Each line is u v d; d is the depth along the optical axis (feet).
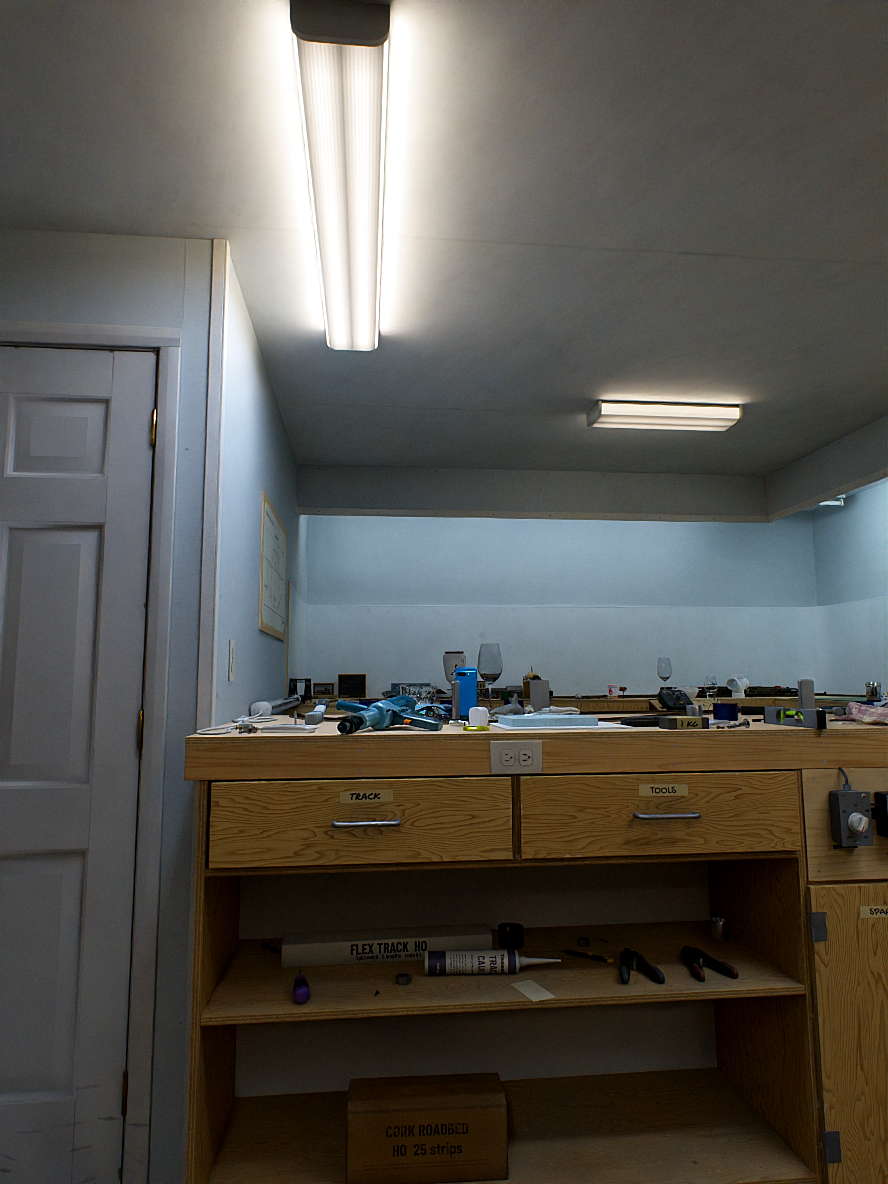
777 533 16.732
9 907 5.590
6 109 4.902
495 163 5.441
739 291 7.265
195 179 5.598
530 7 4.177
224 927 5.710
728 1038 6.445
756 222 6.164
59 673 5.829
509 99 4.840
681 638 16.124
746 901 6.160
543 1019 6.536
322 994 5.233
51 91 4.754
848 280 7.074
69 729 5.787
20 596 5.868
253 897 6.406
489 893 6.617
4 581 5.889
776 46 4.444
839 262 6.766
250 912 6.389
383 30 4.130
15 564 5.907
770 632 16.355
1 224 6.137
